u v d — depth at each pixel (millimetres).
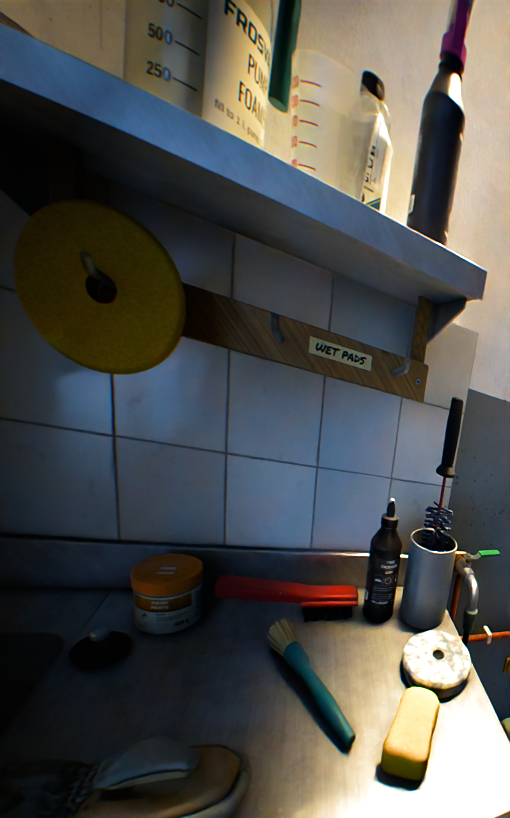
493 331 782
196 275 509
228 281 530
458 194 665
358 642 634
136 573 496
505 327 794
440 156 419
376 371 514
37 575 500
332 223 337
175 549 585
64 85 229
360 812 398
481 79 627
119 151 305
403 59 562
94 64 402
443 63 419
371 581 675
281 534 675
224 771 354
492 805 452
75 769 313
